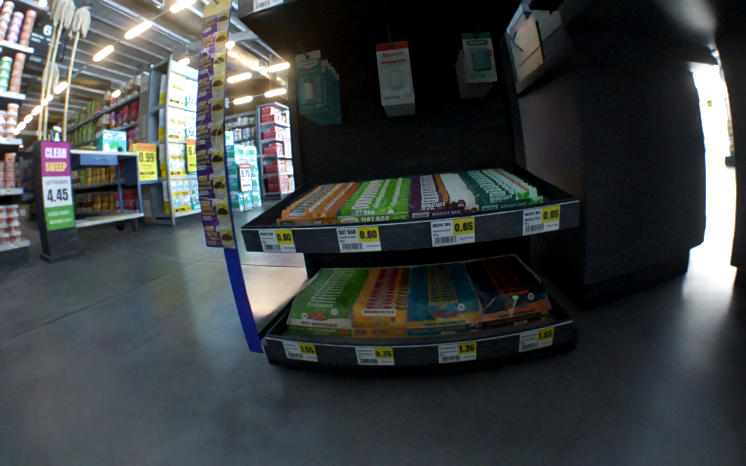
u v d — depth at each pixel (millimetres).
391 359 418
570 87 554
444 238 414
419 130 752
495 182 568
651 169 509
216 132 416
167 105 2473
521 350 393
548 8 607
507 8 567
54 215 961
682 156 494
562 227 394
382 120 763
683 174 493
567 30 472
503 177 590
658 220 505
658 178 506
